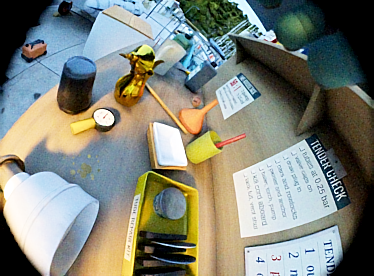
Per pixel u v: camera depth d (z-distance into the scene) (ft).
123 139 0.909
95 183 0.621
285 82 1.282
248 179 1.183
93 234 0.470
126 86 0.907
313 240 0.463
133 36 3.102
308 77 0.703
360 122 0.302
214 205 1.317
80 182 0.555
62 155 0.530
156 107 1.394
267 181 1.018
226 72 2.615
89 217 0.452
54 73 2.650
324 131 0.738
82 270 0.315
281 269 0.502
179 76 2.439
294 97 1.114
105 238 0.503
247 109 1.641
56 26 2.861
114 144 0.834
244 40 1.657
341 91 0.384
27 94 1.791
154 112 1.328
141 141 1.030
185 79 2.485
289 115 1.101
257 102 1.548
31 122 0.416
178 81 2.255
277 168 0.997
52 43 2.664
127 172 0.815
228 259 0.864
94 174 0.640
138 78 0.884
